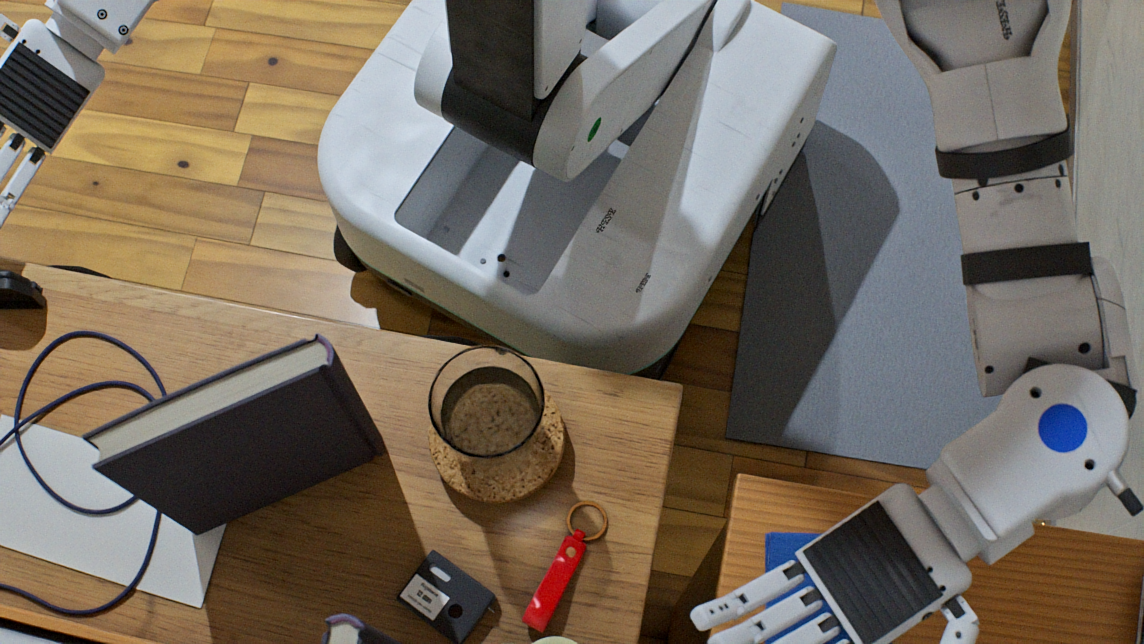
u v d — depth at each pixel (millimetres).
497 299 1524
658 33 1472
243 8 2094
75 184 1990
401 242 1546
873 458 1828
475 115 1368
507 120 1352
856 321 1896
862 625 760
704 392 1868
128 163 2001
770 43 1628
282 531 945
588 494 953
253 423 772
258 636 919
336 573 935
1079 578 945
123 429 731
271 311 1003
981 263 787
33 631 886
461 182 1736
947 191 1964
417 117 1597
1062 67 2045
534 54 1231
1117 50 1811
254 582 932
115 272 1939
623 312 1509
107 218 1970
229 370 740
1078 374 736
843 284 1914
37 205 1979
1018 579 946
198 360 990
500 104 1342
